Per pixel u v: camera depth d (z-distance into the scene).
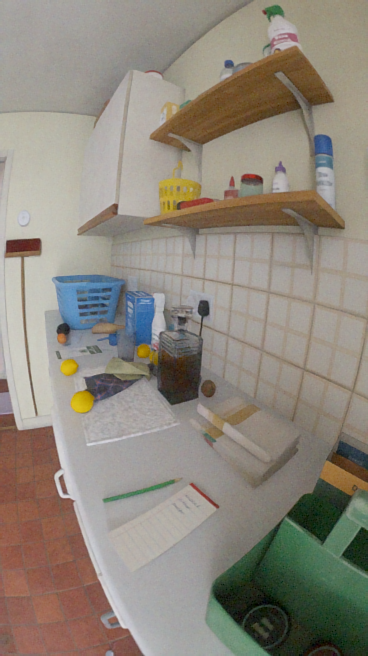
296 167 0.518
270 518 0.325
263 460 0.410
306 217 0.444
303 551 0.157
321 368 0.522
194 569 0.248
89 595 0.673
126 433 0.536
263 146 0.598
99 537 0.283
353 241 0.414
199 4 0.473
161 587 0.218
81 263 1.785
